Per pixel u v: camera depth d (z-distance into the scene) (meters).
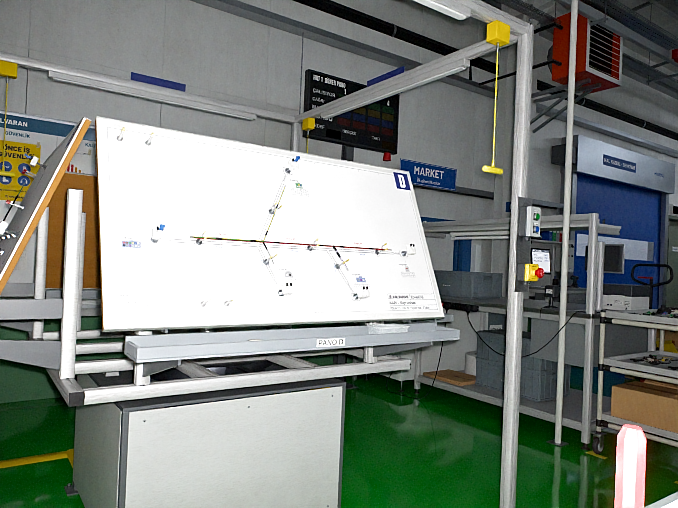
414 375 4.597
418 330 1.915
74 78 2.859
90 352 2.258
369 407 4.079
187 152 1.640
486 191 6.679
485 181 6.904
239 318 1.535
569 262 7.529
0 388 3.778
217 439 1.927
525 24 2.113
